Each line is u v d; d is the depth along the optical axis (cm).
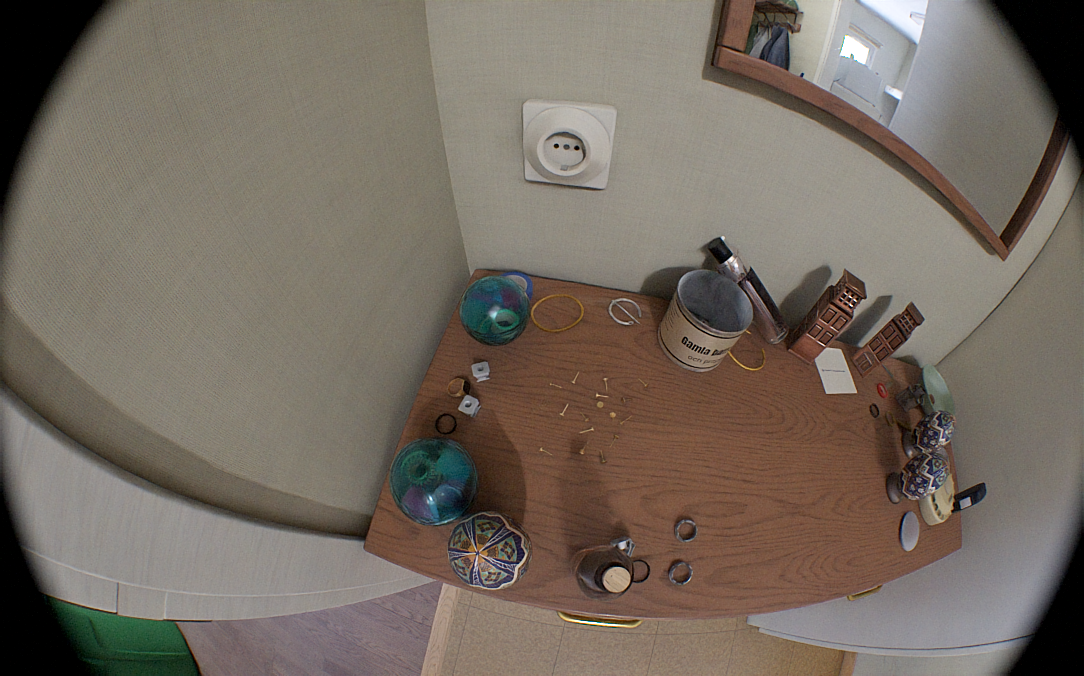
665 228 33.0
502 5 16.4
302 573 15.2
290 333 16.1
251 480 13.0
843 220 24.2
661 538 24.2
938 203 15.5
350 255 20.5
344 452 22.9
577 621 25.6
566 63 20.6
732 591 20.7
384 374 28.2
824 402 31.2
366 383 25.4
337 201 17.6
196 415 9.3
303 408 17.9
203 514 8.3
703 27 15.0
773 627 56.5
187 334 8.7
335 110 14.1
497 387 32.5
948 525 17.3
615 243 36.4
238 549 10.1
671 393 32.3
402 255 27.6
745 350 35.5
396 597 76.3
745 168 24.5
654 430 30.0
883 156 16.4
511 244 39.8
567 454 28.7
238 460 12.1
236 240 10.7
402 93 19.6
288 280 15.1
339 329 20.9
